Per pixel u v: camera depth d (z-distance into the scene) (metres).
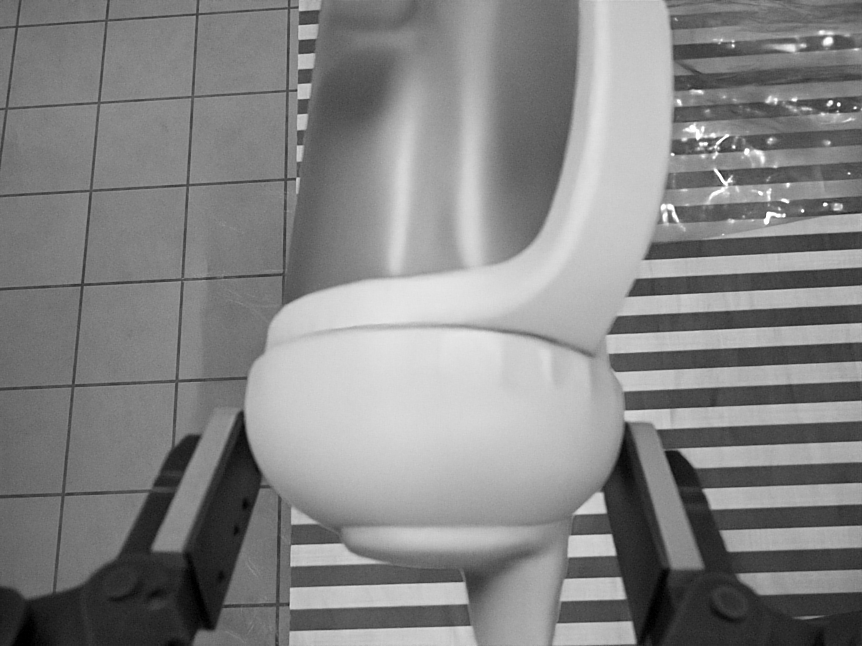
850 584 0.341
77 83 1.460
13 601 0.100
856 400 0.362
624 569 0.131
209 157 1.402
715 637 0.098
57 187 1.405
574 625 0.343
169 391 1.291
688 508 0.125
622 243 0.104
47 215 1.391
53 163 1.418
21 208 1.398
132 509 1.243
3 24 1.506
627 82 0.104
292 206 1.367
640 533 0.121
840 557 0.344
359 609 0.351
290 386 0.113
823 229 0.385
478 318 0.109
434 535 0.116
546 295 0.104
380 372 0.106
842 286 0.377
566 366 0.112
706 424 0.363
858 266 0.379
